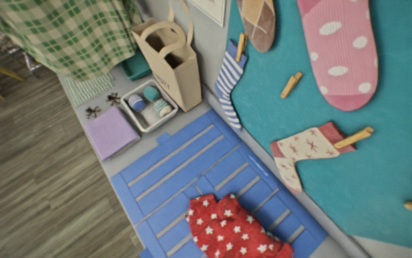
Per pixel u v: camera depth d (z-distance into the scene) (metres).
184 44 0.597
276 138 0.502
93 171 1.601
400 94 0.205
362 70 0.211
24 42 0.560
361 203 0.368
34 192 1.536
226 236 0.545
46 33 0.564
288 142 0.447
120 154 0.718
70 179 1.576
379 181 0.300
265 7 0.270
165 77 0.634
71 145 1.717
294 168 0.497
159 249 0.571
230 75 0.490
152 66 0.666
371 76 0.208
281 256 0.506
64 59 0.660
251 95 0.478
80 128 1.794
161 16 0.703
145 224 0.603
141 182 0.664
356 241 0.492
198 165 0.684
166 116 0.728
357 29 0.194
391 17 0.174
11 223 1.431
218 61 0.545
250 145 0.688
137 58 0.937
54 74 2.123
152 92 0.771
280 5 0.265
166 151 0.713
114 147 0.700
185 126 0.758
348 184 0.368
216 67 0.578
